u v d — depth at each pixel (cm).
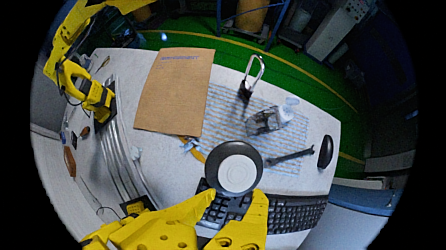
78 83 29.2
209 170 14.7
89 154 20.7
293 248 14.8
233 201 21.0
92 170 19.1
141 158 23.6
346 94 131.5
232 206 20.5
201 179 22.3
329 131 28.1
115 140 20.5
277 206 20.1
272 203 20.0
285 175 23.9
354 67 109.6
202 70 30.8
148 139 25.2
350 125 113.8
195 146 25.1
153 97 28.1
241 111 28.2
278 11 193.4
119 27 169.1
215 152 15.6
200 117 26.6
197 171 24.0
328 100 122.6
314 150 25.2
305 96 120.7
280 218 18.8
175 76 30.1
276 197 21.3
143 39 141.4
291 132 27.2
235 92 29.6
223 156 15.3
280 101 30.0
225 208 19.6
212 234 18.6
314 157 25.6
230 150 15.6
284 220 18.6
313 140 27.1
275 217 18.7
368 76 131.2
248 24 114.5
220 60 127.8
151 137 25.5
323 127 28.4
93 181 17.7
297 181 23.6
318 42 111.6
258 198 6.8
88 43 171.6
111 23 193.4
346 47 85.1
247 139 26.3
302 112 29.4
